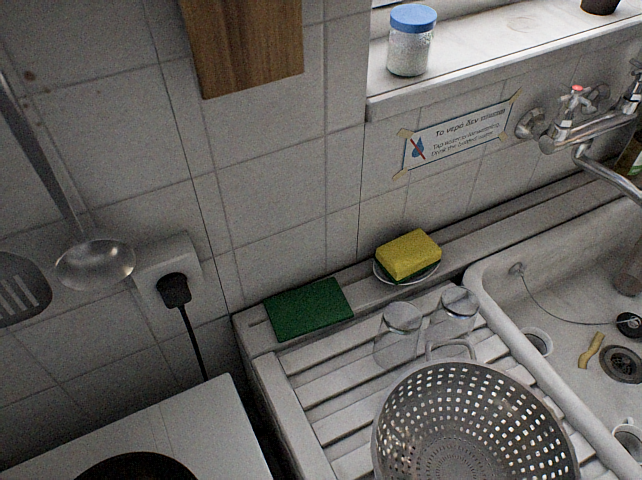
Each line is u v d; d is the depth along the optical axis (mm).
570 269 1069
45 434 819
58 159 507
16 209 523
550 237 924
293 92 581
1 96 391
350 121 654
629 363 953
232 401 710
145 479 628
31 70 439
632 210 997
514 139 855
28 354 676
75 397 788
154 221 618
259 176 647
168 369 853
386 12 731
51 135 487
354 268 883
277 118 596
